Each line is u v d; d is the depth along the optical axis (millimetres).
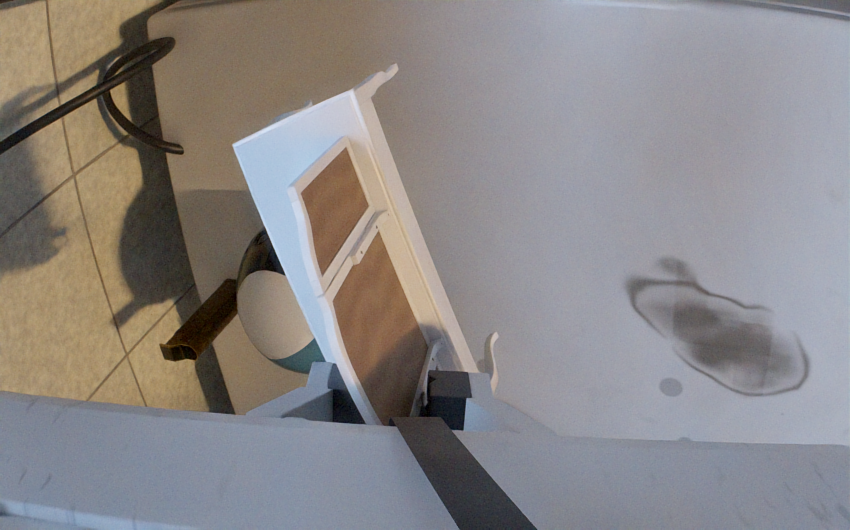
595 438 150
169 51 365
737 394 468
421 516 114
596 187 405
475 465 117
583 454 142
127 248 475
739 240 408
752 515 133
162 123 425
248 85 400
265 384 549
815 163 375
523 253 438
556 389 493
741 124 370
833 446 165
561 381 488
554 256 435
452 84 383
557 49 363
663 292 436
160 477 105
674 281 430
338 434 130
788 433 479
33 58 329
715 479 142
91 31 376
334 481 117
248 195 448
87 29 371
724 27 342
